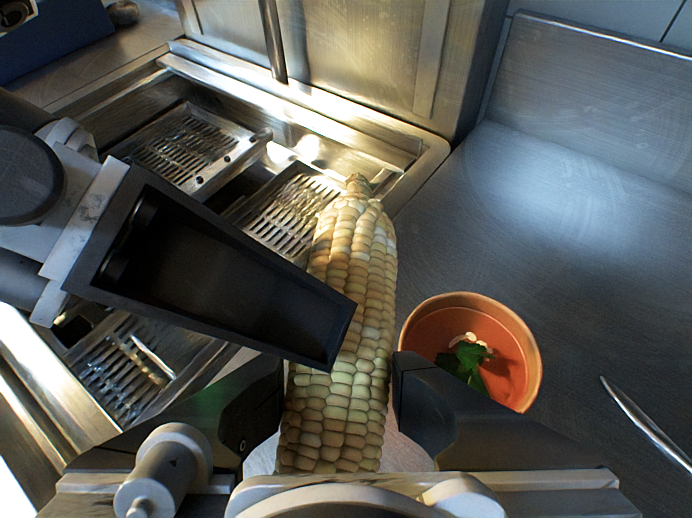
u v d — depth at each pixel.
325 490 0.062
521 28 0.470
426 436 0.136
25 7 0.143
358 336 0.157
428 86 0.518
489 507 0.065
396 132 0.539
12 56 0.703
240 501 0.069
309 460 0.135
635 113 0.455
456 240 0.448
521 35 0.475
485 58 0.500
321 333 0.132
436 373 0.143
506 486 0.085
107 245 0.068
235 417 0.125
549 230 0.451
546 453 0.094
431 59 0.489
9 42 0.690
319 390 0.145
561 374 0.351
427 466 0.312
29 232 0.064
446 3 0.431
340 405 0.143
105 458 0.093
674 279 0.404
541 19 0.451
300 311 0.128
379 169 0.649
